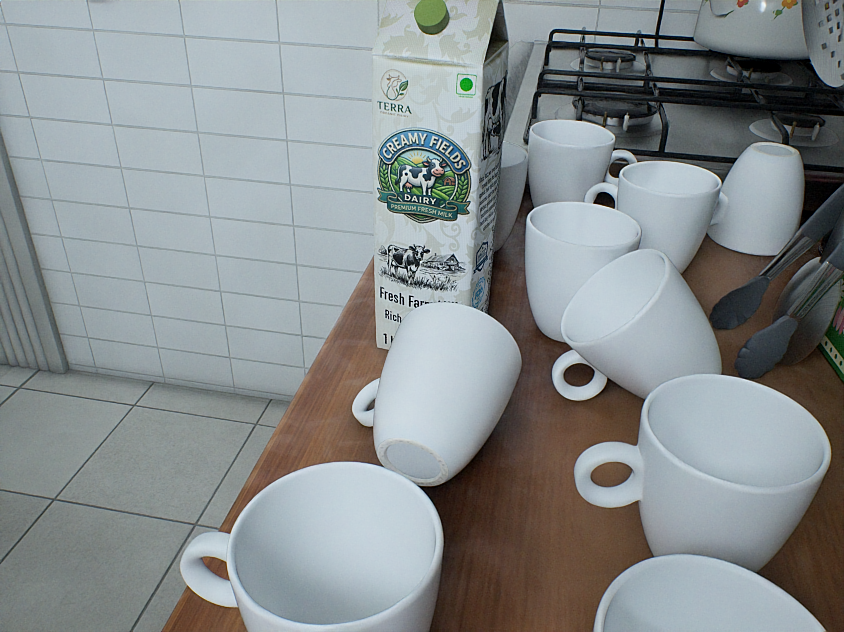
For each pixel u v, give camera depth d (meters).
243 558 0.284
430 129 0.433
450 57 0.413
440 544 0.272
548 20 1.304
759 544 0.321
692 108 0.940
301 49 1.418
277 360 1.837
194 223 1.675
